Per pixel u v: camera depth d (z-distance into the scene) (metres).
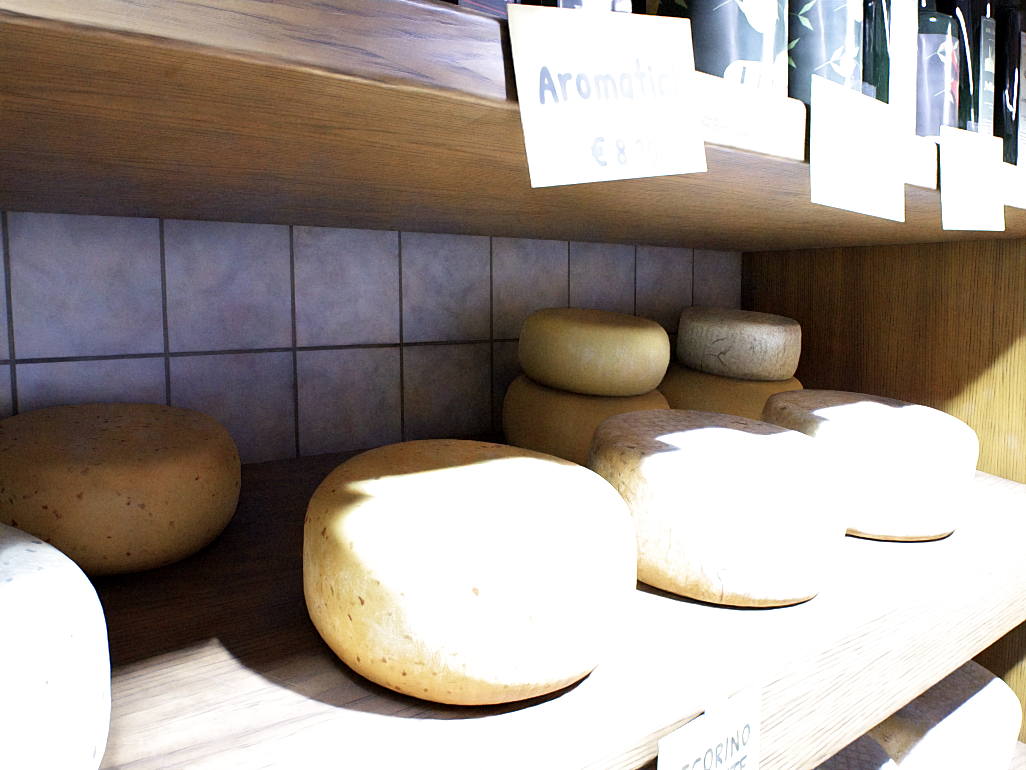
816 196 0.377
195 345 0.625
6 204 0.502
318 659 0.398
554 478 0.435
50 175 0.393
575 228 0.712
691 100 0.318
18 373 0.550
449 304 0.772
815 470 0.502
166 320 0.610
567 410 0.689
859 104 0.400
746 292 1.055
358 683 0.382
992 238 0.807
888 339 0.914
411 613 0.347
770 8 0.414
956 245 0.850
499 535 0.358
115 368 0.590
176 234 0.610
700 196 0.495
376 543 0.356
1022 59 0.668
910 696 0.496
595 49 0.284
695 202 0.525
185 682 0.368
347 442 0.715
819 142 0.378
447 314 0.772
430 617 0.346
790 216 0.610
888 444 0.604
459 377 0.786
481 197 0.498
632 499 0.504
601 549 0.376
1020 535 0.602
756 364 0.826
